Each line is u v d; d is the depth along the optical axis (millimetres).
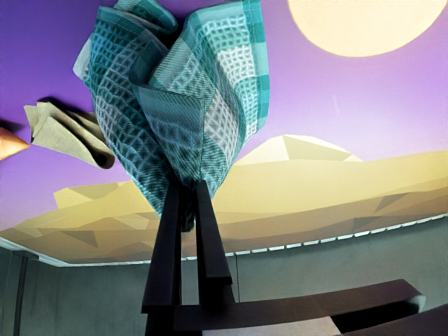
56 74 203
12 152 229
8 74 193
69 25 168
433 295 608
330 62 213
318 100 252
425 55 202
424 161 364
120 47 154
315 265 741
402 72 220
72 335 795
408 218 600
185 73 137
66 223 489
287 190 412
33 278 938
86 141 240
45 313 854
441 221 692
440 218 697
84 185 365
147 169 127
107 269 886
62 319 830
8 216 456
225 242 626
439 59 205
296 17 178
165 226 71
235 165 343
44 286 910
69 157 305
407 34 186
